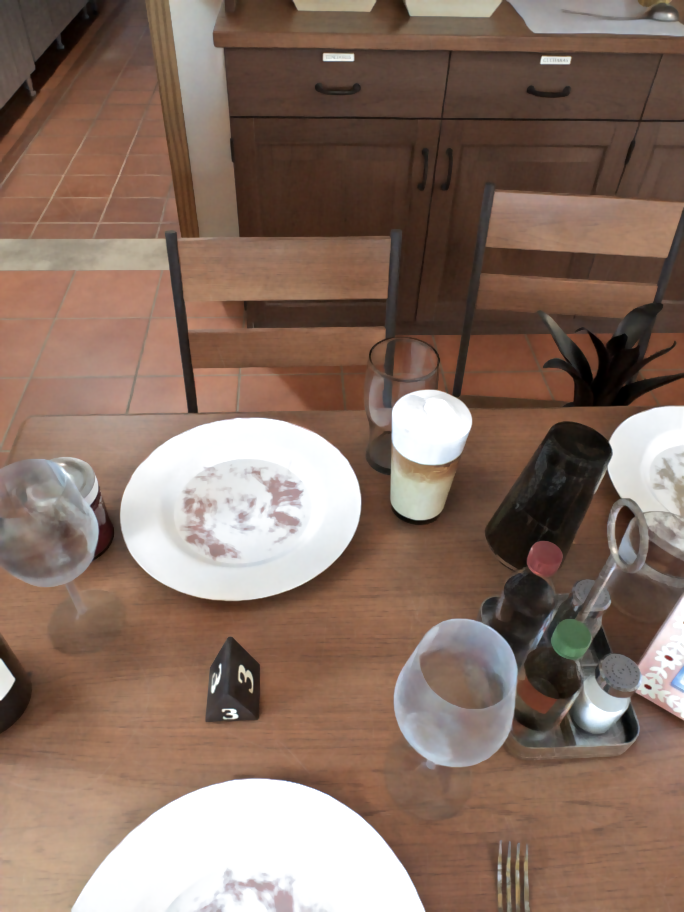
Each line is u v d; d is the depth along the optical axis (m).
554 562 0.537
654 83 1.714
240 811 0.526
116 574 0.700
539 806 0.552
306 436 0.825
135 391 2.060
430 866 0.519
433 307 2.168
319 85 1.669
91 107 3.780
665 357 2.255
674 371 2.202
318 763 0.571
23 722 0.589
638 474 0.798
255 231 1.947
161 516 0.736
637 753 0.584
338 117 1.744
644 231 1.170
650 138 1.814
